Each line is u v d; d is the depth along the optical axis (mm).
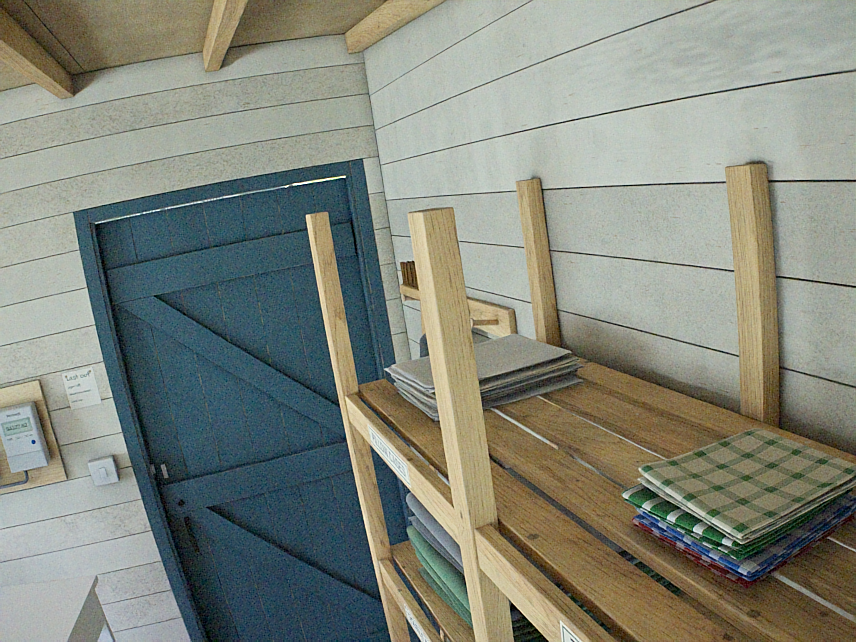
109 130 1953
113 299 2058
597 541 632
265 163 2142
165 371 2168
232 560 2331
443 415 699
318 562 2446
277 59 2103
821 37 645
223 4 1223
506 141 1406
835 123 662
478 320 1579
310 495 2401
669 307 1025
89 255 1987
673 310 1017
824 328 743
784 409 831
